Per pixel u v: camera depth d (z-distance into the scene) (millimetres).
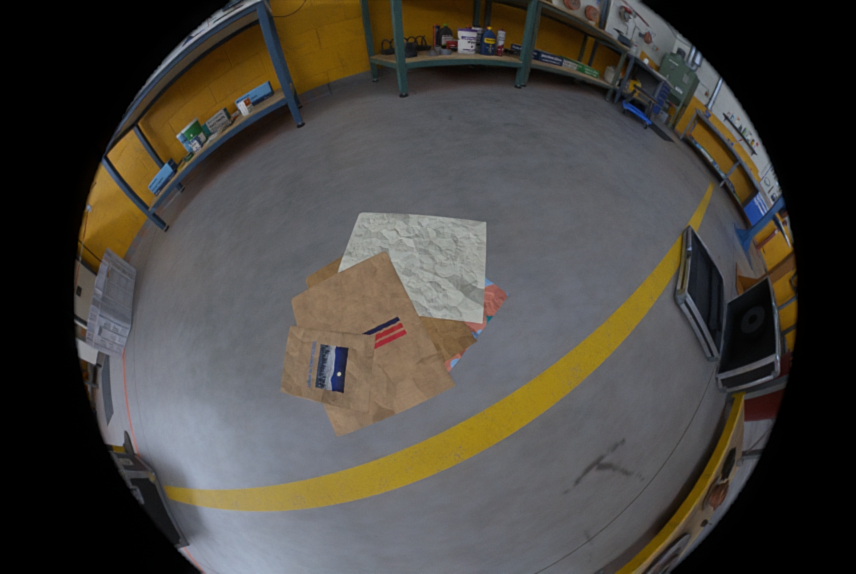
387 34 767
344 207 581
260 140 856
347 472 346
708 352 367
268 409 385
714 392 328
